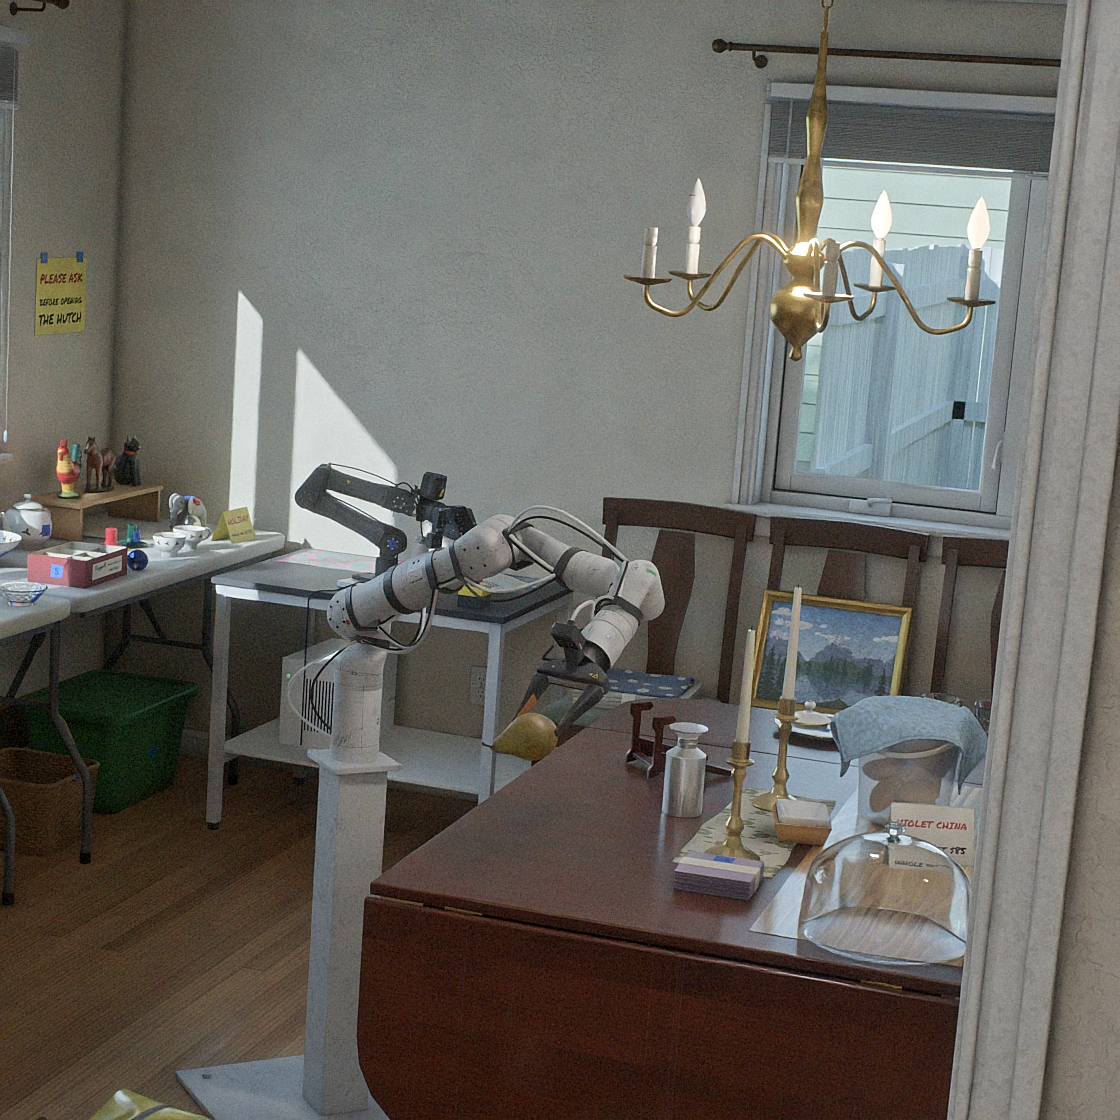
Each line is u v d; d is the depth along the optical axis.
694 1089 3.313
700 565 6.352
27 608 5.358
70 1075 4.512
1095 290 1.432
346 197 6.522
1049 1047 1.524
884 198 3.873
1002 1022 1.522
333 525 6.690
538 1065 3.387
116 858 5.905
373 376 6.579
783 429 6.335
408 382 6.547
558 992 3.358
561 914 3.365
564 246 6.338
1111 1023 1.508
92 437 6.769
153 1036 4.740
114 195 6.719
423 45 6.381
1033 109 5.809
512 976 3.378
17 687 5.869
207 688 6.904
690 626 6.388
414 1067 3.453
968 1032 1.530
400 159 6.453
